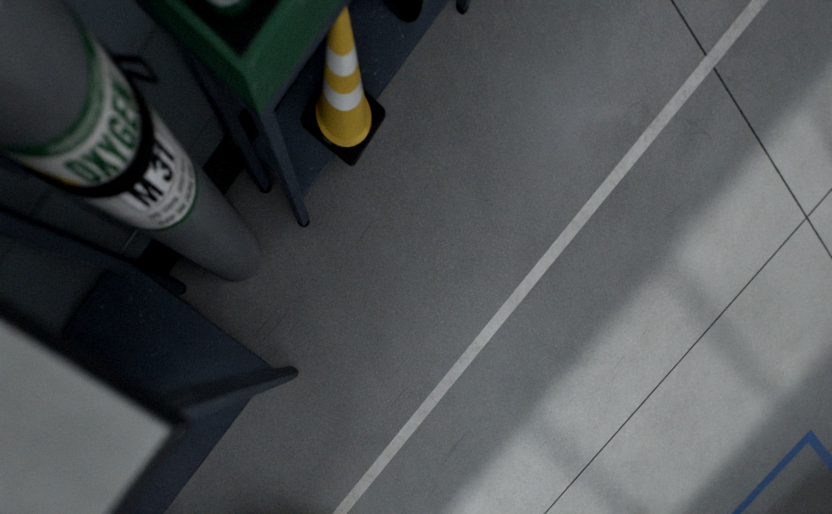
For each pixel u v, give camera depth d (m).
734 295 1.329
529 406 1.305
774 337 1.397
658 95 1.127
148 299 0.807
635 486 1.459
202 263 0.844
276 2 0.465
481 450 1.317
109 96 0.393
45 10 0.311
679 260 1.264
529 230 1.162
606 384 1.333
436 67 1.019
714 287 1.309
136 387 0.299
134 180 0.474
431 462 1.297
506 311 1.211
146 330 0.821
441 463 1.304
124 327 0.813
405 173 1.069
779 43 1.147
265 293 1.086
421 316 1.172
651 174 1.180
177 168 0.544
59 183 0.457
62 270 0.719
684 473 1.482
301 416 1.188
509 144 1.094
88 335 0.806
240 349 0.861
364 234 1.090
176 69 0.641
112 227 0.753
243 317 1.092
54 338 0.276
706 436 1.456
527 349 1.254
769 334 1.391
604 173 1.157
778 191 1.261
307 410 1.186
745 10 1.108
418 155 1.063
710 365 1.382
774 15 1.125
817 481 1.605
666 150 1.170
